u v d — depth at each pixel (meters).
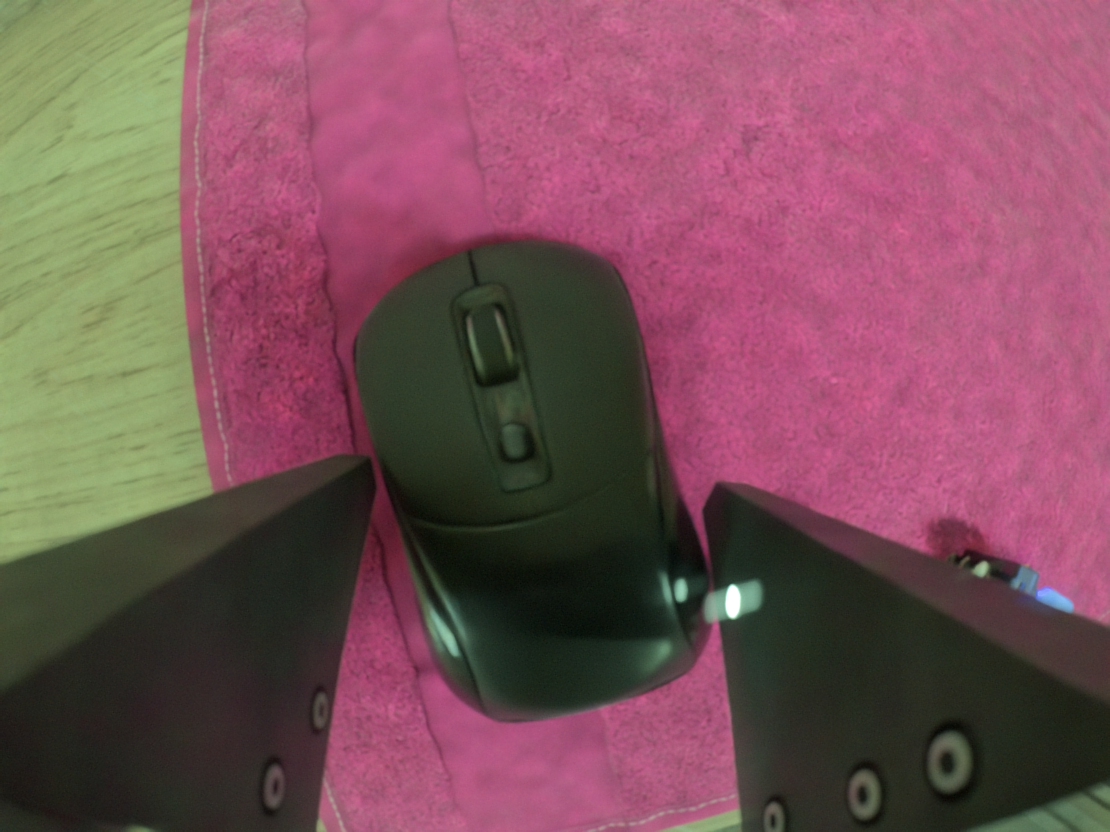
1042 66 0.144
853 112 0.140
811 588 0.071
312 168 0.136
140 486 0.137
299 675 0.069
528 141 0.138
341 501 0.090
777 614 0.080
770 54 0.140
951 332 0.139
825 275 0.138
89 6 0.141
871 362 0.138
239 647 0.051
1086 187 0.143
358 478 0.100
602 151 0.138
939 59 0.142
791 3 0.141
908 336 0.138
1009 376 0.139
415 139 0.137
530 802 0.132
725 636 0.098
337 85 0.137
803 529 0.076
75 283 0.138
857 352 0.138
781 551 0.081
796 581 0.075
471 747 0.132
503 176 0.137
